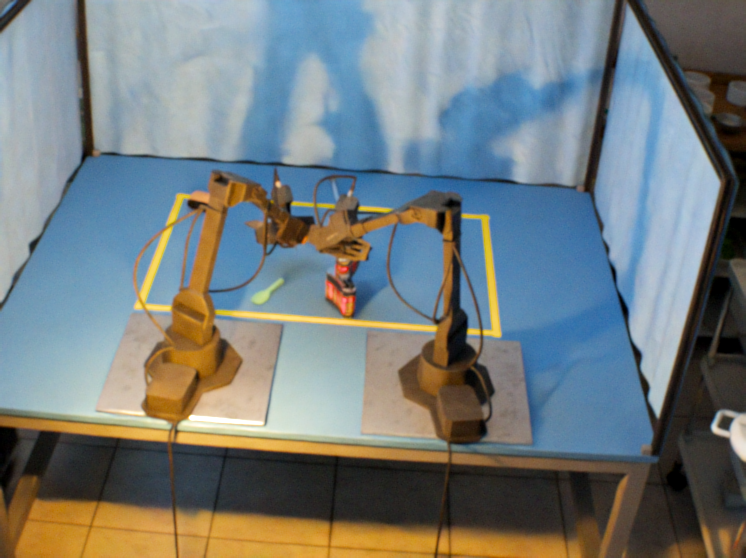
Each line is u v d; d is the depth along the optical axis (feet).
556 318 8.786
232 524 9.777
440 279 9.166
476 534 9.856
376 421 7.544
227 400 7.631
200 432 7.512
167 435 7.542
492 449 7.444
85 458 10.359
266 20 9.913
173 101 10.380
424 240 9.683
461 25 9.871
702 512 9.238
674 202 7.727
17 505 8.776
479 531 9.890
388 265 7.809
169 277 8.940
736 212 11.311
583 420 7.725
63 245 9.253
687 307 7.239
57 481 10.064
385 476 10.439
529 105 10.273
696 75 11.770
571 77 10.121
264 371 7.933
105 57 10.181
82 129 11.085
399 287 9.026
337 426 7.522
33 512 9.700
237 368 7.897
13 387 7.628
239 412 7.532
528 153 10.531
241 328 8.358
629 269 8.932
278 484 10.254
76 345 8.092
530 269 9.388
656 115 8.287
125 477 10.184
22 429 10.633
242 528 9.744
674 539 9.903
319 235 7.897
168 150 10.668
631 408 7.868
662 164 8.111
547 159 10.582
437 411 7.609
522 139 10.481
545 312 8.849
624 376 8.188
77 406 7.509
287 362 8.090
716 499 9.486
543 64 10.022
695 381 11.977
